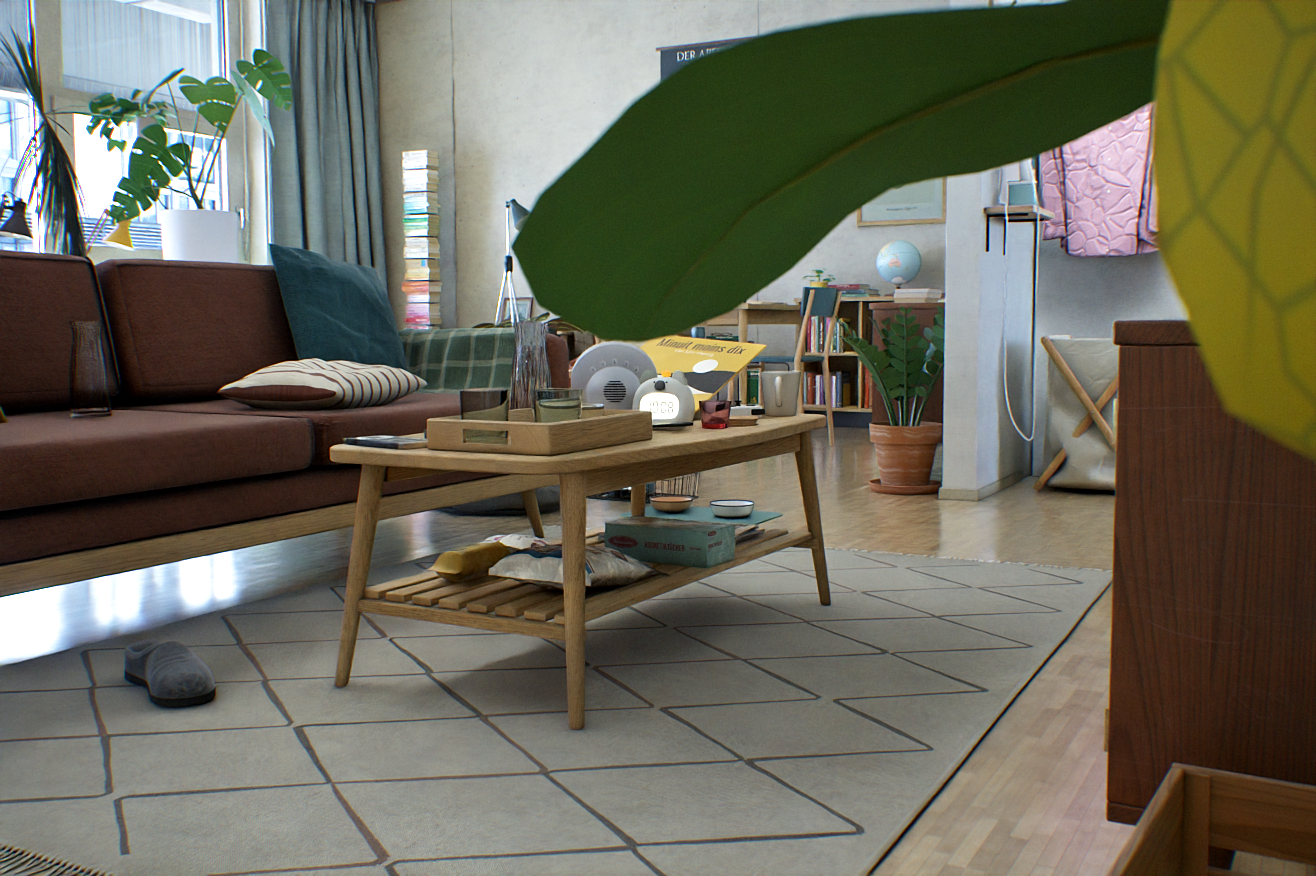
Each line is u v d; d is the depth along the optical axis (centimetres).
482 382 365.7
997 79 41.0
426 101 938.4
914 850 150.8
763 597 287.9
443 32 926.6
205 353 326.2
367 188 940.8
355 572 216.5
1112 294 502.5
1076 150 482.7
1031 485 491.9
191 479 246.8
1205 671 110.4
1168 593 111.3
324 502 283.2
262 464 262.1
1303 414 26.1
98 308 303.1
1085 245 483.5
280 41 872.6
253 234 882.0
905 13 35.3
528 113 897.4
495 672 226.3
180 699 205.2
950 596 288.4
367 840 152.5
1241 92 25.4
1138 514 112.0
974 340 444.5
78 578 229.5
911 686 216.8
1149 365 110.7
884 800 164.9
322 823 157.8
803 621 264.5
